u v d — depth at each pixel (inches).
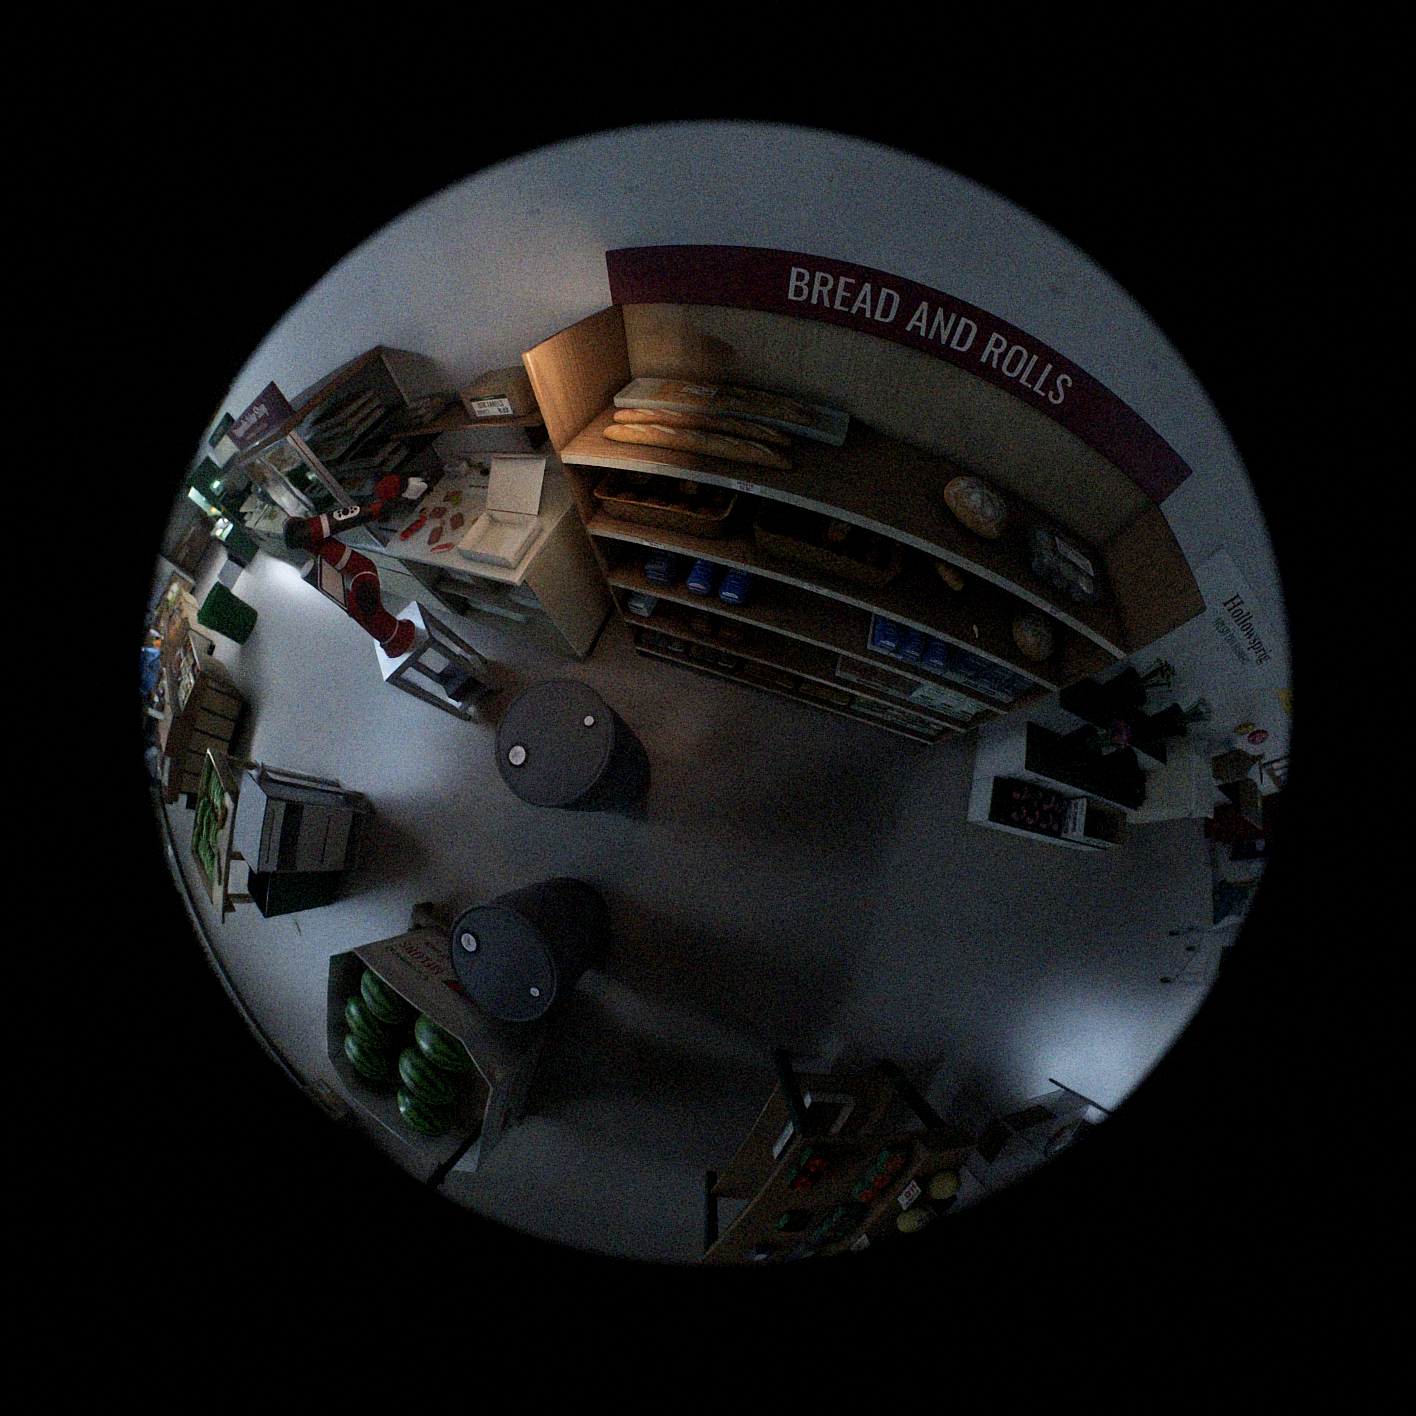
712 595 52.63
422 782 70.05
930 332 20.04
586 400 30.74
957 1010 53.74
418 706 76.45
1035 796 58.40
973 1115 39.45
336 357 26.74
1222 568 16.55
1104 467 21.53
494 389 32.70
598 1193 32.10
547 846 67.20
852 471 30.59
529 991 34.40
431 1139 20.92
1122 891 59.18
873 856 67.73
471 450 54.13
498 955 35.72
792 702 78.83
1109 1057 35.60
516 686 78.87
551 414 27.25
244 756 66.21
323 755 70.05
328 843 49.55
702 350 30.54
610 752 45.75
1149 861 61.11
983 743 72.94
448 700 71.62
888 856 67.65
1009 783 61.98
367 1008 30.07
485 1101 30.88
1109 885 60.58
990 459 30.01
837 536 37.96
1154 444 14.41
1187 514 17.21
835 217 12.96
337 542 34.93
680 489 40.71
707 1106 47.13
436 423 39.33
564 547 55.48
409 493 42.81
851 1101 39.74
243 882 49.55
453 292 21.98
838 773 73.70
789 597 52.83
